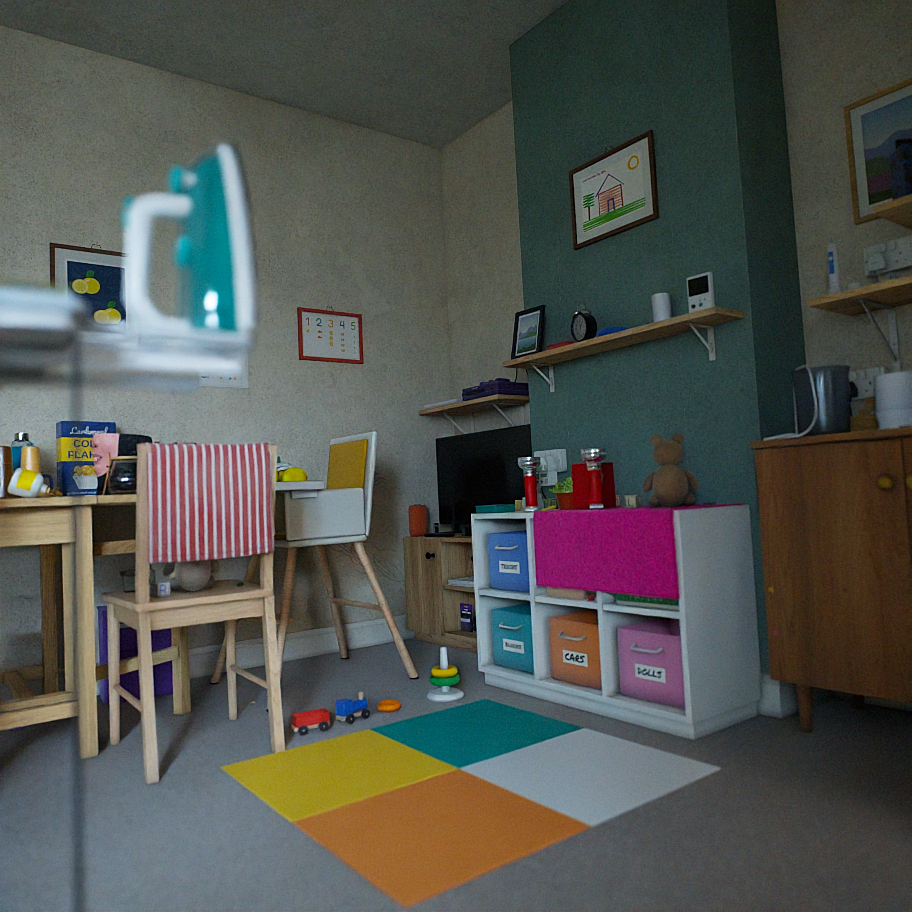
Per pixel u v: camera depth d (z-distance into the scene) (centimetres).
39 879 141.2
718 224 233.4
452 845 147.1
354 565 353.9
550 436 294.0
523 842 146.9
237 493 205.4
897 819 148.7
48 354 77.7
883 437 182.1
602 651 225.5
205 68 317.3
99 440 236.5
